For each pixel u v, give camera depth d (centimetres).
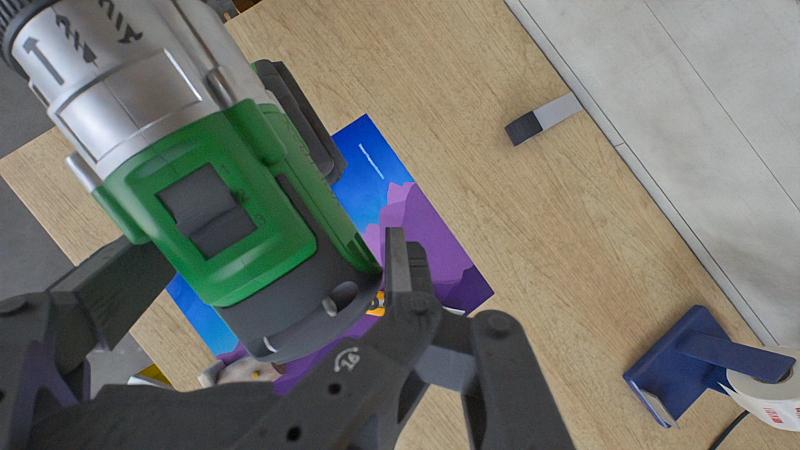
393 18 53.4
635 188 56.9
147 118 8.4
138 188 8.8
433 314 8.1
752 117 38.8
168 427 5.7
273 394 6.5
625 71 47.4
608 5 43.7
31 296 8.1
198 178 9.0
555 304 53.6
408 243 11.8
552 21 51.7
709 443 55.4
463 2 55.1
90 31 8.1
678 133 46.9
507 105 54.9
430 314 8.1
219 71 9.0
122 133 8.4
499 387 6.5
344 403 5.6
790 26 31.8
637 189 56.9
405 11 53.7
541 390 6.5
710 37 37.2
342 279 10.7
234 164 9.0
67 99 8.2
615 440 53.3
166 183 8.9
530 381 6.7
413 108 52.8
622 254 55.7
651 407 52.3
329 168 24.8
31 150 45.3
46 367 6.7
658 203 57.3
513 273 53.0
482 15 55.4
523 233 53.7
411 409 8.2
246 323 10.2
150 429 5.7
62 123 8.4
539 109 53.2
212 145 8.9
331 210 11.3
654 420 54.4
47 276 123.6
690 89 42.1
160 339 45.8
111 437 5.5
